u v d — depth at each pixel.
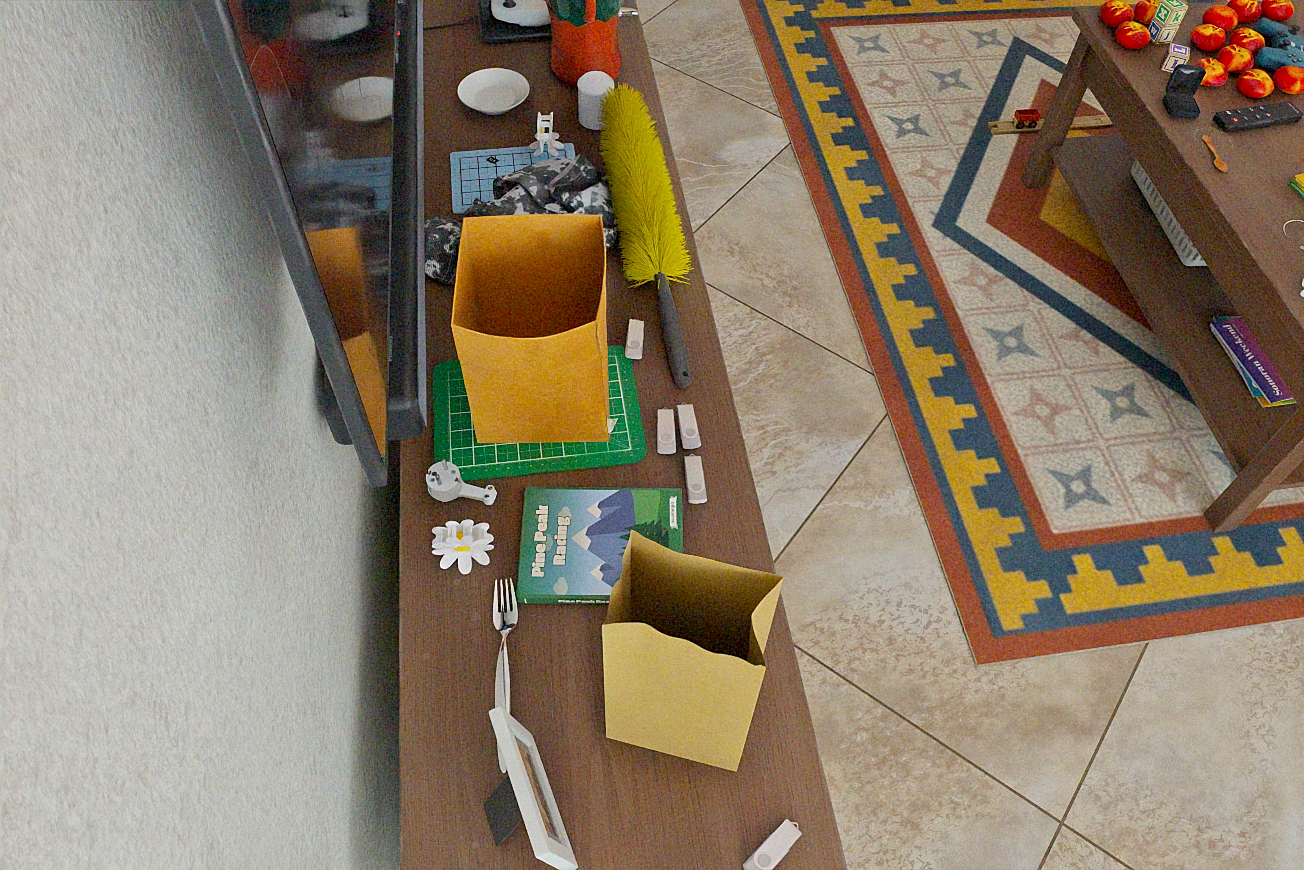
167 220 0.596
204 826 0.555
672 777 0.910
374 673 1.094
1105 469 1.903
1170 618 1.718
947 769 1.558
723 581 0.793
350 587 1.017
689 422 1.137
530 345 0.957
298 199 0.533
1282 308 1.567
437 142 1.440
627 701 0.844
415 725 0.932
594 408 1.076
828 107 2.555
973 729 1.598
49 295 0.439
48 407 0.428
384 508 1.272
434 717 0.937
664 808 0.894
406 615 0.998
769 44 2.717
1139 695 1.638
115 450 0.493
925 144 2.477
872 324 2.109
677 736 0.878
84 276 0.476
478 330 1.149
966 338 2.094
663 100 2.560
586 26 1.440
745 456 1.126
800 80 2.622
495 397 1.044
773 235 2.271
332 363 0.618
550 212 1.330
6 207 0.408
